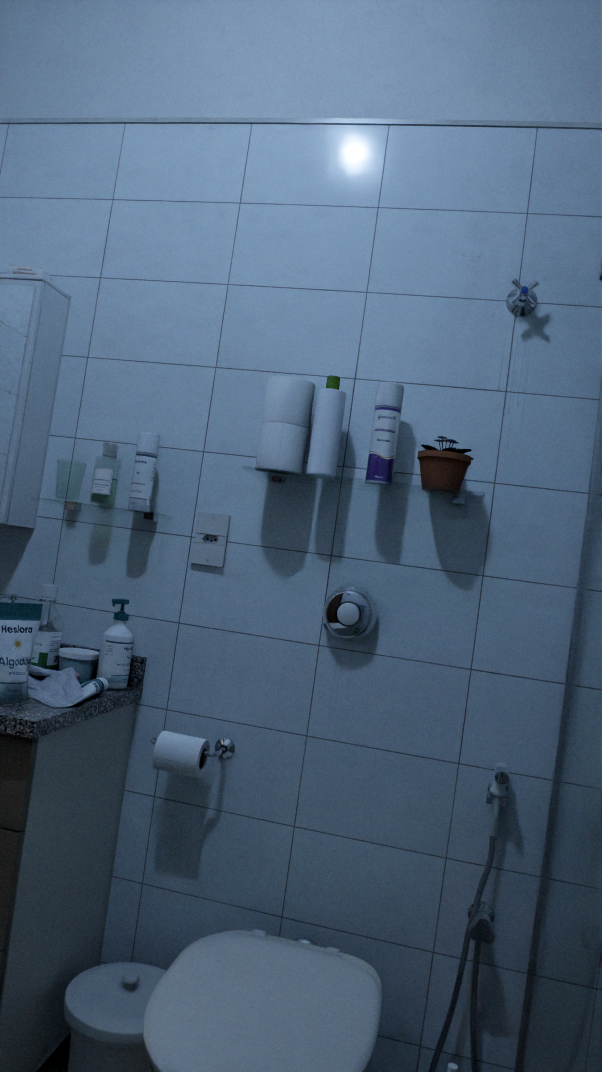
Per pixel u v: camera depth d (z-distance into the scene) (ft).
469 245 5.410
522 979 4.984
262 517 5.580
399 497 5.384
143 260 5.928
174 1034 3.611
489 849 4.997
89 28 6.195
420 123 5.536
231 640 5.561
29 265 6.135
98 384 5.929
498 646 5.173
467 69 5.512
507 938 5.023
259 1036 3.672
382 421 5.124
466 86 5.505
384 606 5.351
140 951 5.534
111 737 5.305
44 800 4.472
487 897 5.068
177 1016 3.754
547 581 5.138
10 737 4.297
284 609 5.497
